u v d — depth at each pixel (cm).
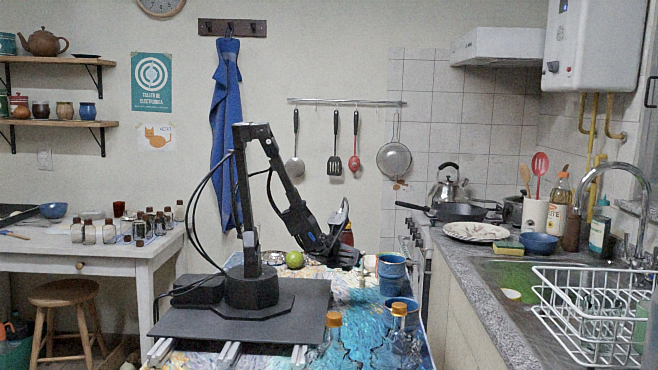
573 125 210.7
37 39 235.1
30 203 267.8
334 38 247.5
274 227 265.2
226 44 240.5
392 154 255.8
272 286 120.4
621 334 108.3
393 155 255.9
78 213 255.9
